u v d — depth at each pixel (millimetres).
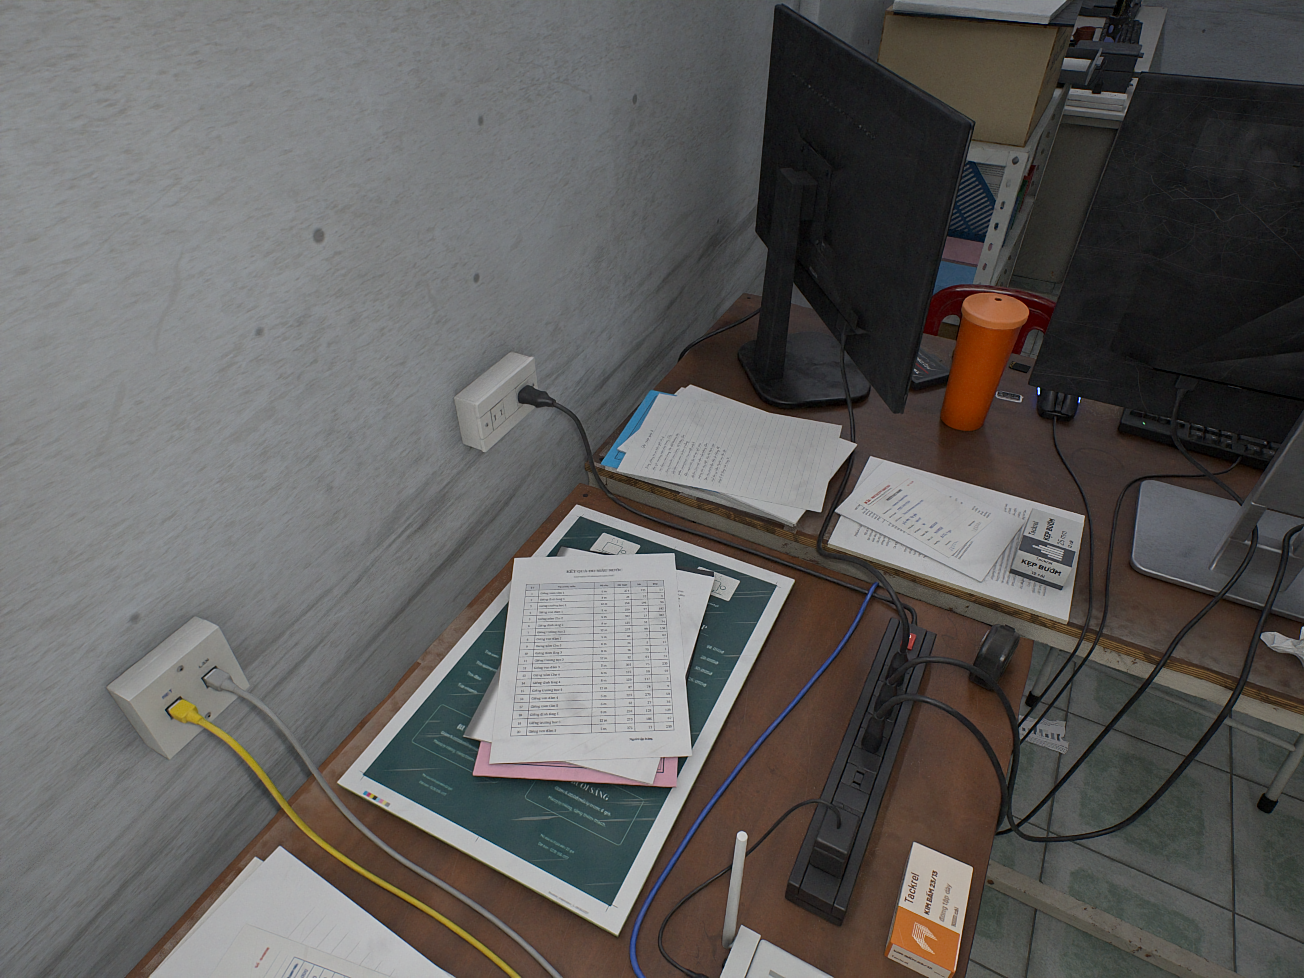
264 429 747
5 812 644
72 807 694
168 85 585
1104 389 1057
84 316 581
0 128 507
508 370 1025
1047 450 1262
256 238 681
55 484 598
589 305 1207
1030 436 1289
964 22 1787
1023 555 1032
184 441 679
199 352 666
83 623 650
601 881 778
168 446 667
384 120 763
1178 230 913
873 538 1107
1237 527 1004
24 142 520
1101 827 1604
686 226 1428
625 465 1205
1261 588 1030
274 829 833
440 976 716
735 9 1344
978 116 1876
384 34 735
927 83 1885
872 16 2027
